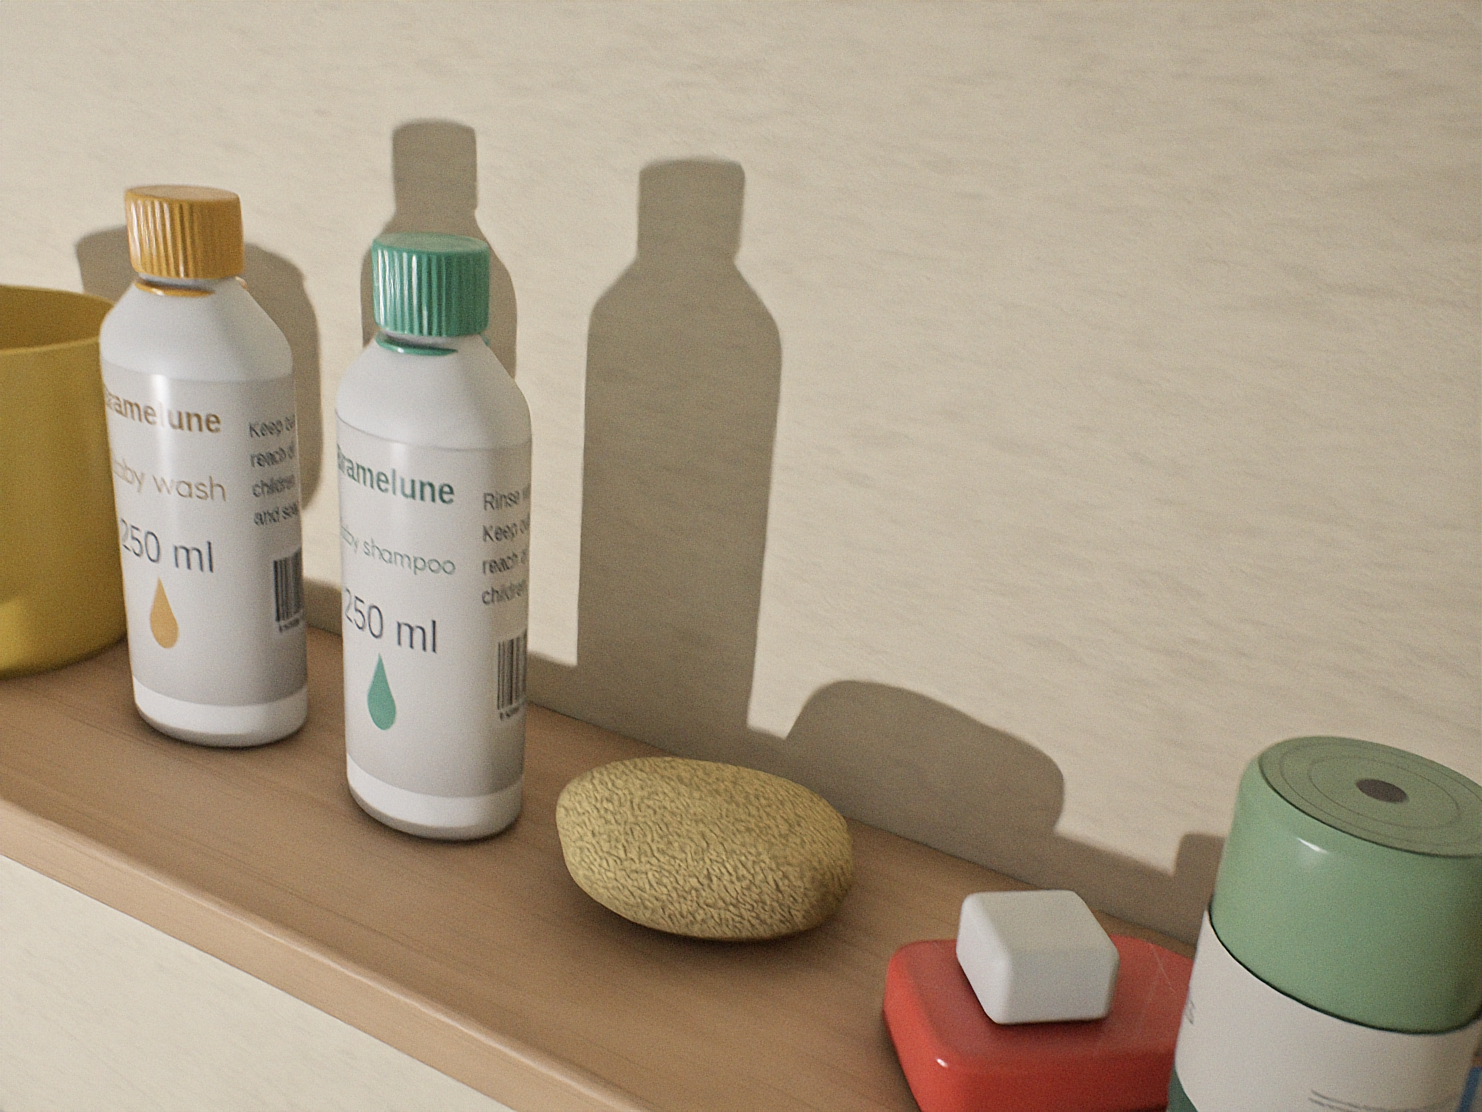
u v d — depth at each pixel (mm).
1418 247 312
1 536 456
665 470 430
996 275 359
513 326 444
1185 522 353
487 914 373
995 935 313
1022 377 364
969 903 325
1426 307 314
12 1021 732
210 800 417
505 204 432
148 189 398
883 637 408
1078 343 354
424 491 361
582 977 352
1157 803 380
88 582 483
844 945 371
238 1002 630
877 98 362
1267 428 337
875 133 365
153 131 499
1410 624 335
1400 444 324
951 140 356
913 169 363
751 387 406
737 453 415
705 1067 326
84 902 669
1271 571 347
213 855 391
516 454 364
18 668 477
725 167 390
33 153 533
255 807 414
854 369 387
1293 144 318
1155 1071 312
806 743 433
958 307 367
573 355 435
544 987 348
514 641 385
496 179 431
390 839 403
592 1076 321
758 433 409
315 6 446
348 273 473
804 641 422
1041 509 372
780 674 430
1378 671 341
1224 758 367
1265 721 358
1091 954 311
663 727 461
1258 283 329
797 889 356
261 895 376
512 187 428
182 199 388
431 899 378
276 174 476
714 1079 323
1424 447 322
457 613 373
